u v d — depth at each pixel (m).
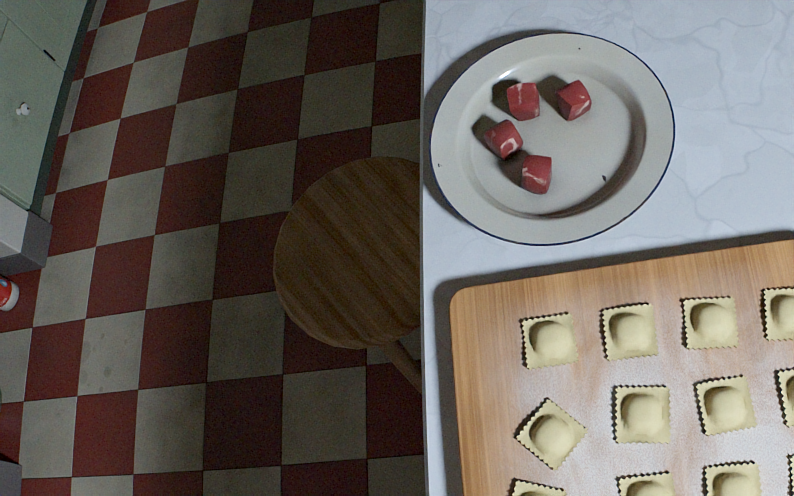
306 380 1.501
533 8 0.737
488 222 0.642
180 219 1.654
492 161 0.681
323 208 1.096
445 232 0.664
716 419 0.566
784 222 0.641
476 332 0.611
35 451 1.501
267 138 1.702
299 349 1.524
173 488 1.450
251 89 1.756
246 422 1.483
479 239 0.659
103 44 1.881
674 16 0.720
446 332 0.634
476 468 0.576
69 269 1.645
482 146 0.687
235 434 1.477
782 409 0.572
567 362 0.595
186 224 1.648
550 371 0.596
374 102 1.705
